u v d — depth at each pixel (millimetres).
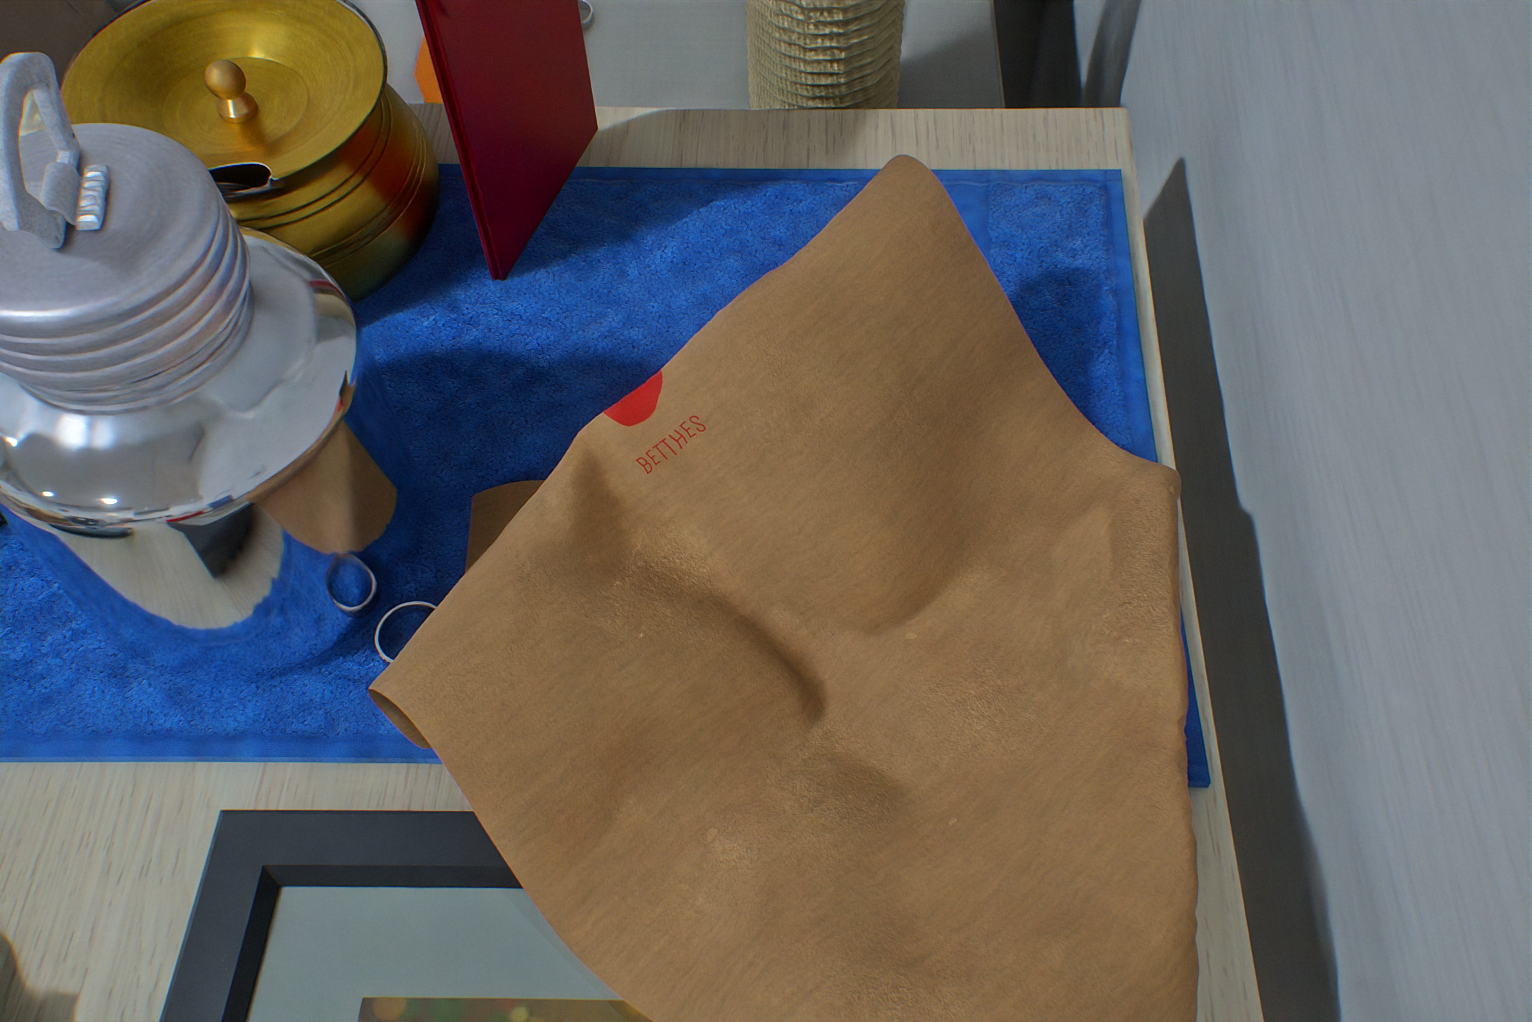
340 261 548
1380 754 428
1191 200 657
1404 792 412
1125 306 567
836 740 464
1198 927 440
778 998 376
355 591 480
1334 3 483
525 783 413
